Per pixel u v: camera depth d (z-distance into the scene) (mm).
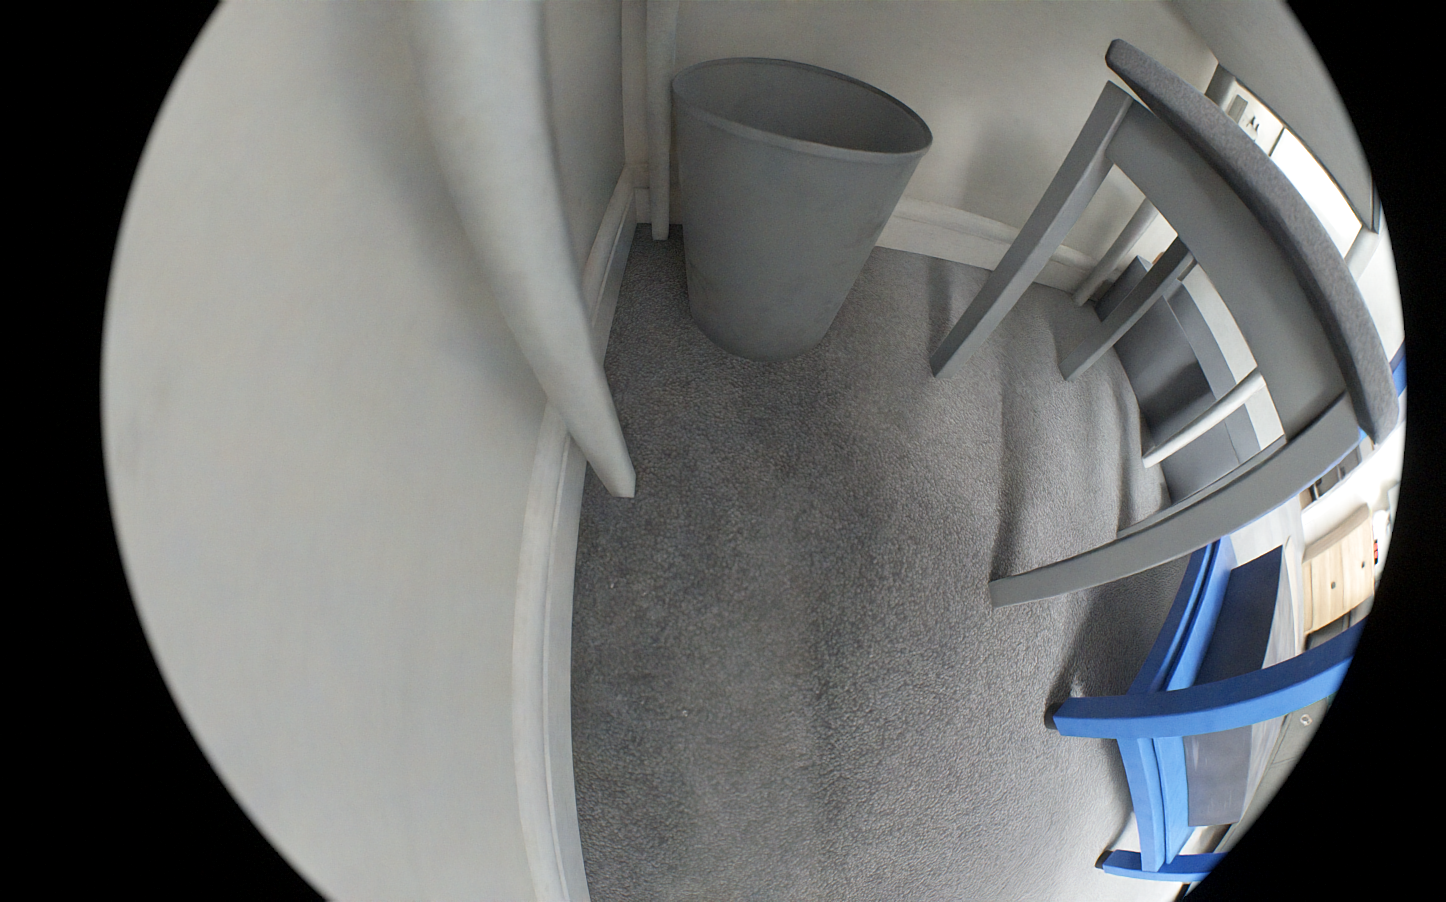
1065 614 343
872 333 515
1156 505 438
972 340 422
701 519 366
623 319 472
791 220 285
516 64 72
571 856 154
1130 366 572
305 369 69
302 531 62
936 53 356
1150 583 365
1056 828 182
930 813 224
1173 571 375
